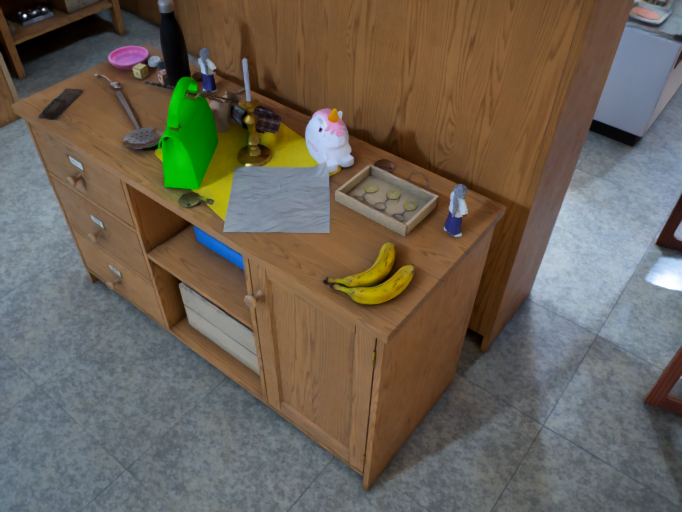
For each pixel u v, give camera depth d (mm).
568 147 1613
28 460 1746
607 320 2160
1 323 2100
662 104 2909
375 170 1470
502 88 1431
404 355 1355
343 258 1289
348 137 1470
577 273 2322
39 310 2145
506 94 1433
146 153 1543
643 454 1794
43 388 1919
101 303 2174
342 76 1733
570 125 1511
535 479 1736
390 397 1426
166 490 1694
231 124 1637
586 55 1324
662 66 2607
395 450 1751
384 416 1464
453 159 1651
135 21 3831
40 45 3587
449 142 1626
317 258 1288
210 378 1960
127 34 3698
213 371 1979
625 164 2831
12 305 2159
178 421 1848
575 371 2003
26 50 3541
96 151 1547
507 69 1394
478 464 1767
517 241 1674
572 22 1238
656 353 2059
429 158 1704
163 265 1698
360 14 1567
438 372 1730
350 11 1582
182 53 1680
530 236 1749
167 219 1735
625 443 1819
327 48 1707
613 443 1819
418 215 1347
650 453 1796
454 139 1609
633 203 2628
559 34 1270
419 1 1436
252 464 1755
